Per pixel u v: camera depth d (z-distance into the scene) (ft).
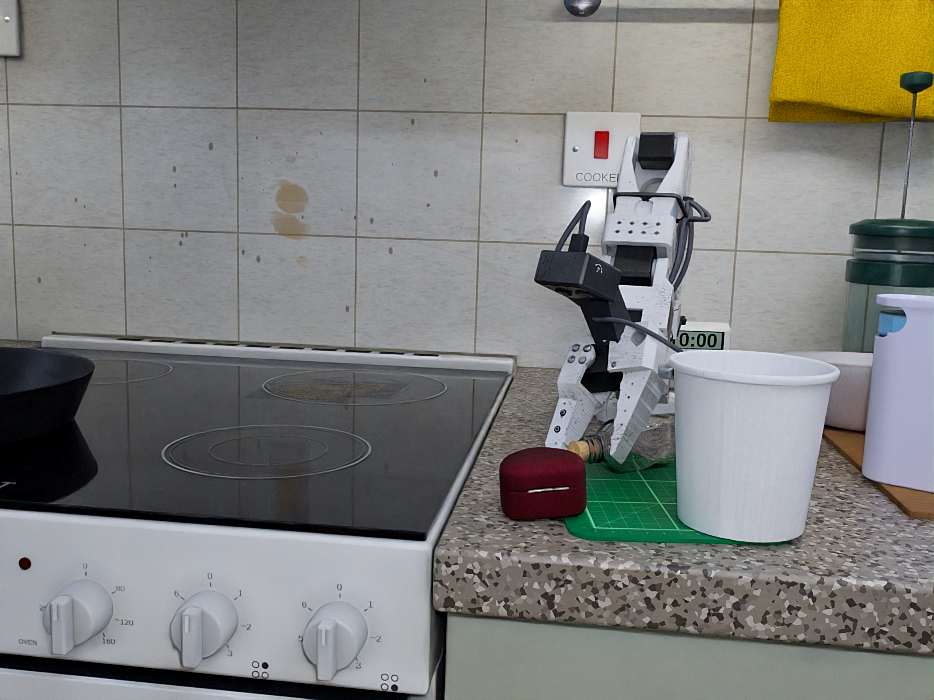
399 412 2.762
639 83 3.417
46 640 1.869
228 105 3.631
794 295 3.454
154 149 3.696
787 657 1.740
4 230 3.831
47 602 1.856
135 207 3.742
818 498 2.037
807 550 1.713
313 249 3.671
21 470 2.056
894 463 2.096
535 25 3.435
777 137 3.381
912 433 2.066
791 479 1.699
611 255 2.352
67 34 3.674
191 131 3.666
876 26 3.118
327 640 1.669
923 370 2.039
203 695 1.796
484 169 3.537
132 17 3.630
